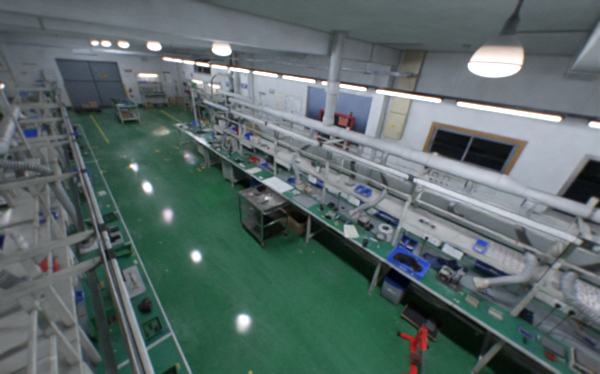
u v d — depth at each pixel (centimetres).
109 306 219.3
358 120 624.0
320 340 283.4
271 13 242.0
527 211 225.3
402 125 525.2
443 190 238.8
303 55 679.8
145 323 207.0
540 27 196.4
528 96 379.1
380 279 356.4
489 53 111.8
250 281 350.3
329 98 355.4
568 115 282.4
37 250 126.5
